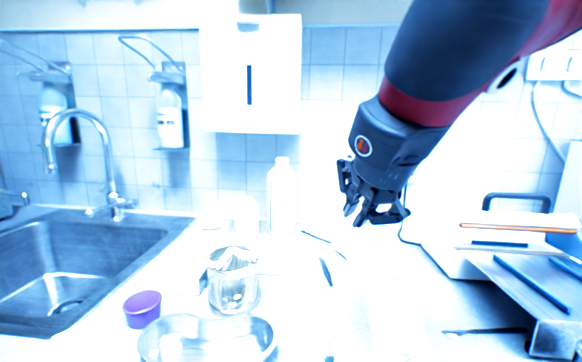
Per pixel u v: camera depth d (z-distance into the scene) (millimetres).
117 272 848
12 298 750
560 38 245
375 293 528
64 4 825
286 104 701
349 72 769
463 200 812
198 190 903
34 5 836
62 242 853
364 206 380
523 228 542
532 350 380
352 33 746
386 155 258
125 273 573
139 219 871
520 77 724
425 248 686
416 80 219
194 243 711
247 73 695
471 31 182
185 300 496
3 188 827
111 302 487
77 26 836
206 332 401
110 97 866
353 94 781
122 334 416
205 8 782
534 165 768
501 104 743
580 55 689
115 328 428
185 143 865
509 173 781
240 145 852
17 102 906
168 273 512
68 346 393
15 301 738
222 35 681
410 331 433
